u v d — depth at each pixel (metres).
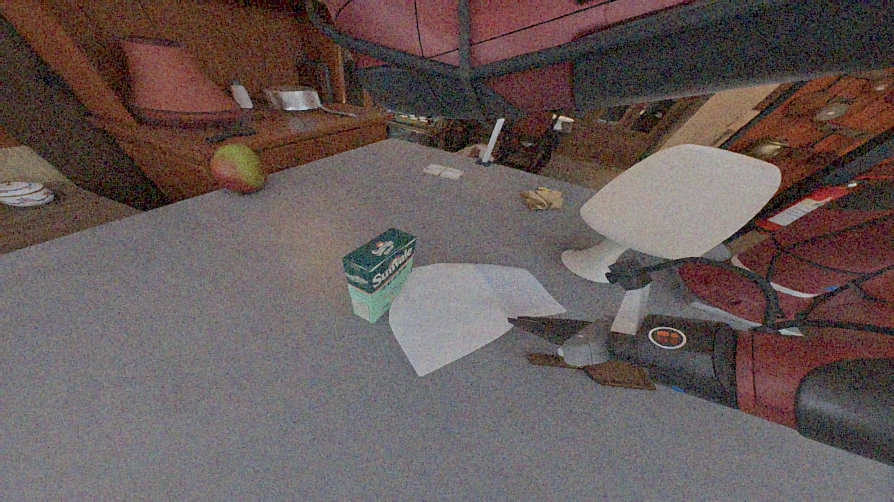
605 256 0.524
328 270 0.456
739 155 0.377
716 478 0.291
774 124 2.226
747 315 0.489
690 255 0.397
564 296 0.492
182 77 0.694
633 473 0.284
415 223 0.618
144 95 0.688
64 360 0.289
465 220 0.663
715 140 3.492
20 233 0.557
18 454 0.228
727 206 0.330
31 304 0.333
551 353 0.389
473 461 0.271
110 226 0.463
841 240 0.376
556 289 0.504
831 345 0.172
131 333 0.323
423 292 0.446
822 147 2.229
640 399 0.352
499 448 0.284
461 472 0.263
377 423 0.286
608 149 4.027
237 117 0.821
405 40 0.117
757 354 0.183
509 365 0.363
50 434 0.241
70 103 0.679
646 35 0.076
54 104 0.659
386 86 0.141
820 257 0.404
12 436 0.236
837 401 0.150
